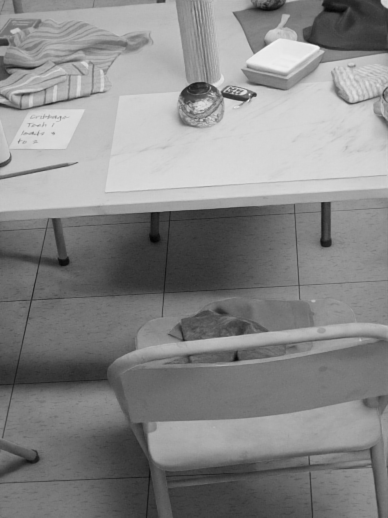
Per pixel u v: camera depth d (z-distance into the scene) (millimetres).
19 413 2669
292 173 2038
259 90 2262
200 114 2153
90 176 2095
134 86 2324
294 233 3084
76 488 2482
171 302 2917
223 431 1967
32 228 3212
